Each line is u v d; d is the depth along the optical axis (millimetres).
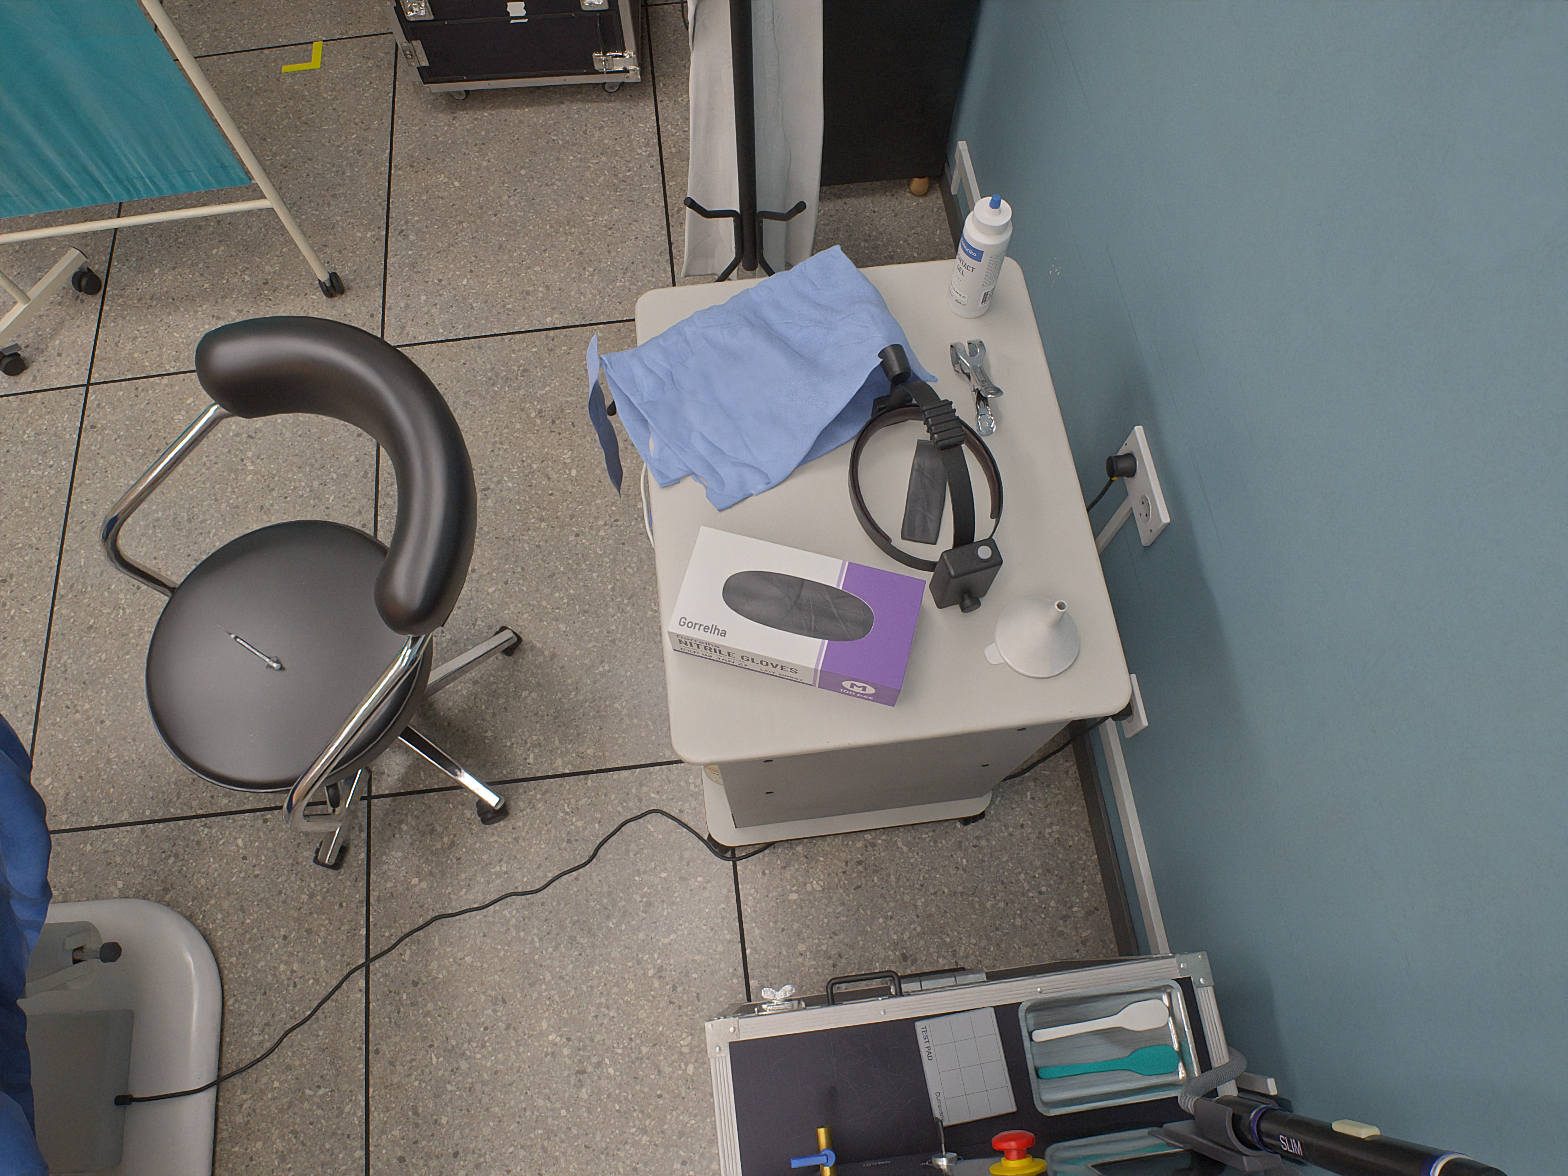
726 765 1167
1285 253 983
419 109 2386
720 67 1562
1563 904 714
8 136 1659
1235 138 1045
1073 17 1427
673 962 1676
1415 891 890
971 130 2014
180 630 1367
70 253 2111
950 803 1688
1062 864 1732
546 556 1949
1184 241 1189
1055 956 1677
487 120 2370
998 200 1033
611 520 1977
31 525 1979
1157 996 1094
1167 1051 1068
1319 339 945
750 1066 1071
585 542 1960
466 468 1131
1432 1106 889
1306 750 1053
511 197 2281
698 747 1002
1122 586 1517
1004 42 1742
